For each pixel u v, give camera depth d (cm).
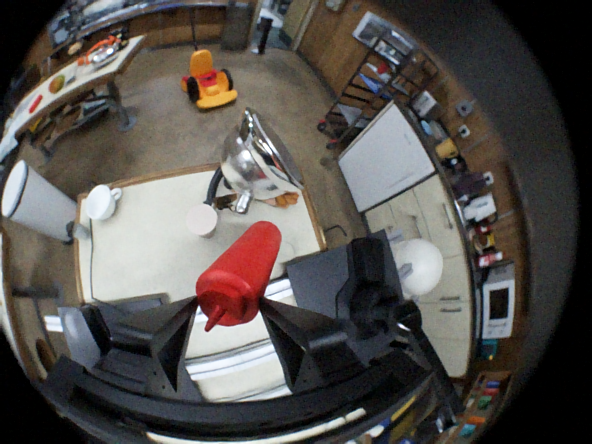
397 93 116.9
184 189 42.7
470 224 69.5
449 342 64.3
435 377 14.3
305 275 40.3
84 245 27.9
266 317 10.9
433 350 19.6
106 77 46.0
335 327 6.6
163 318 6.1
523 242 40.0
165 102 134.1
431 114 82.1
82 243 27.7
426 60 75.7
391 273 48.4
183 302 9.1
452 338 63.0
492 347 33.8
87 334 15.4
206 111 143.8
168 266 35.5
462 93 67.5
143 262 33.6
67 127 54.1
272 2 372.9
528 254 34.0
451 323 67.0
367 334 38.4
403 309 29.3
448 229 75.2
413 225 100.1
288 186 31.4
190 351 30.1
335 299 40.3
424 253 66.1
